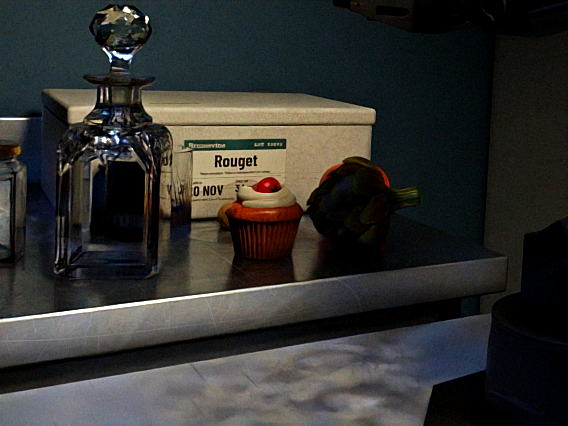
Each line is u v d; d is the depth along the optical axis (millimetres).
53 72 1184
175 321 711
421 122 1538
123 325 687
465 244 952
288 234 849
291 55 1382
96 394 608
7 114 1156
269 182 851
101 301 689
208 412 589
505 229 1582
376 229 867
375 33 1467
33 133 1157
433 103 1549
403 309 855
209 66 1307
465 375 679
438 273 860
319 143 1066
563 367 524
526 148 1532
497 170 1603
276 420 582
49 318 655
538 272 543
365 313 818
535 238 545
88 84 1211
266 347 773
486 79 1613
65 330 662
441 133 1565
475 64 1595
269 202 835
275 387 636
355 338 748
